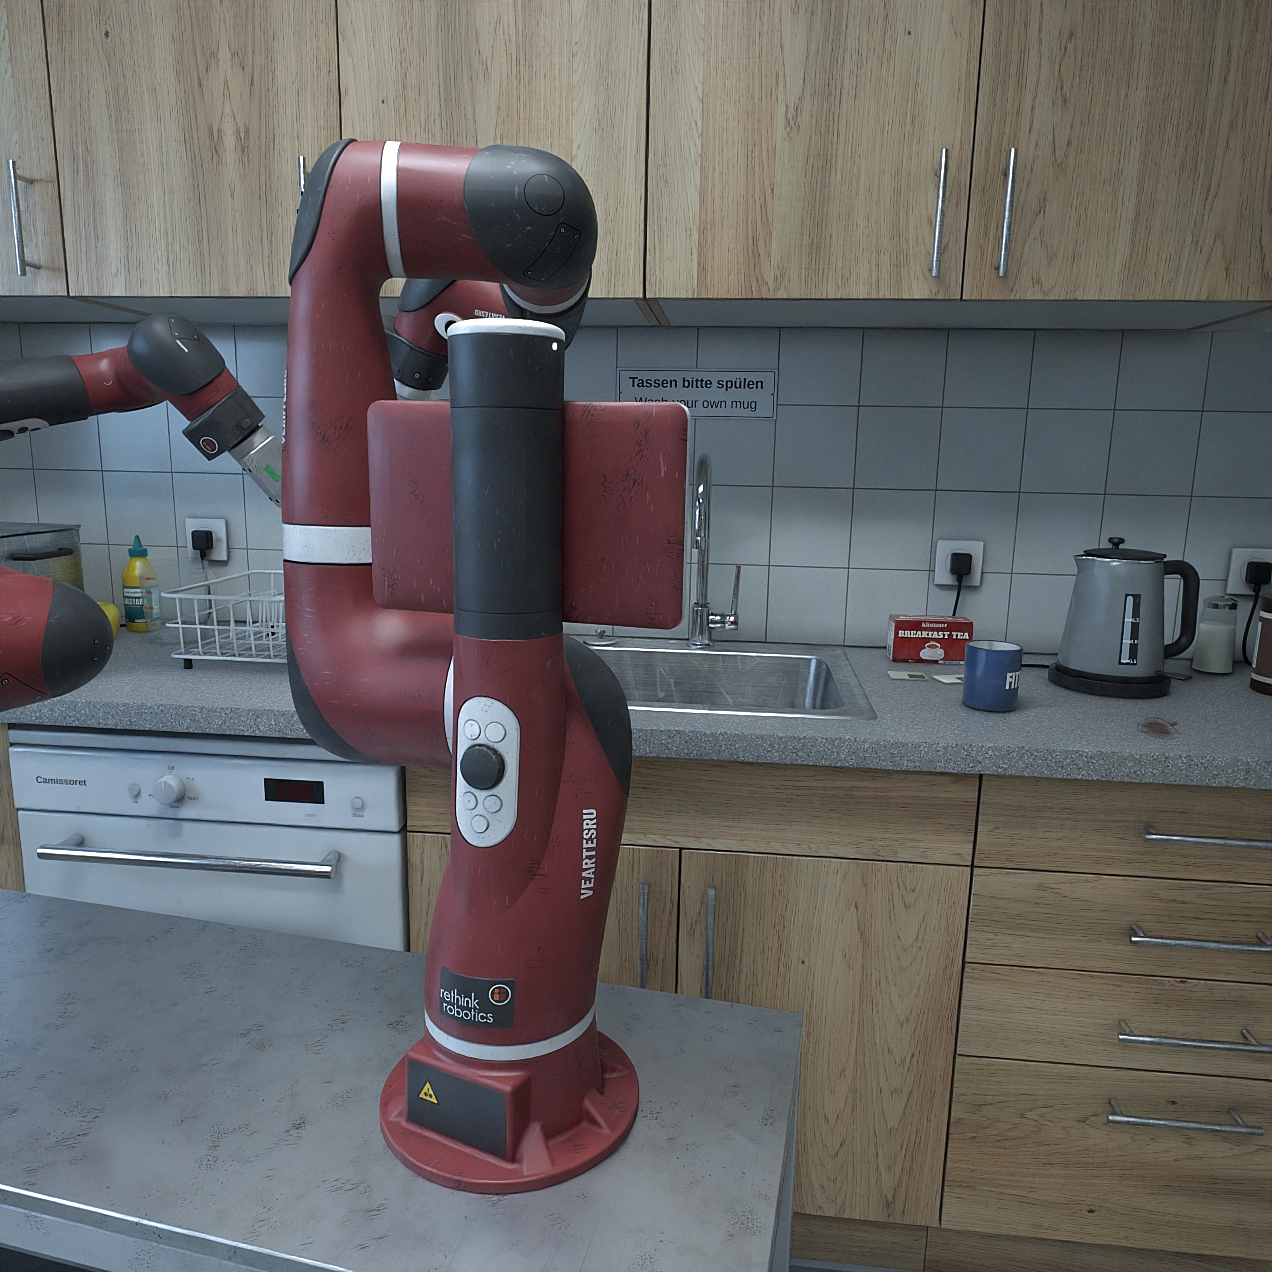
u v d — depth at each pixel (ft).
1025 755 4.020
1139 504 5.685
